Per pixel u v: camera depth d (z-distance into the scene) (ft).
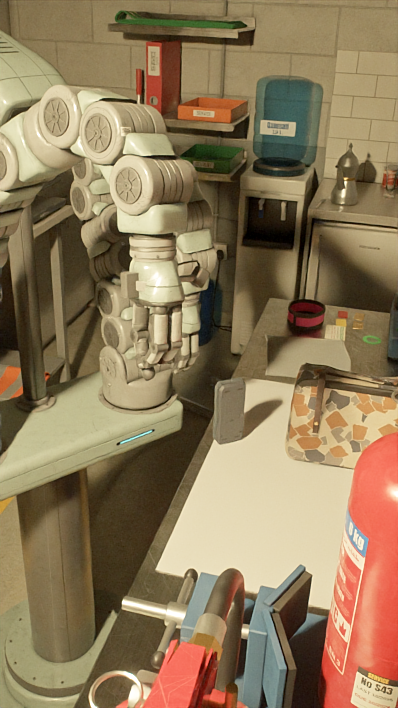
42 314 11.622
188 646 1.367
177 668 1.293
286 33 10.811
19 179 3.169
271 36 10.885
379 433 4.470
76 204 4.999
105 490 8.787
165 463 9.334
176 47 10.990
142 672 1.411
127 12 10.160
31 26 11.785
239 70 11.231
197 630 1.533
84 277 13.108
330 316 6.953
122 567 7.621
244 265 11.349
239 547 3.986
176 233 4.180
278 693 2.716
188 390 11.074
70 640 5.875
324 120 11.231
